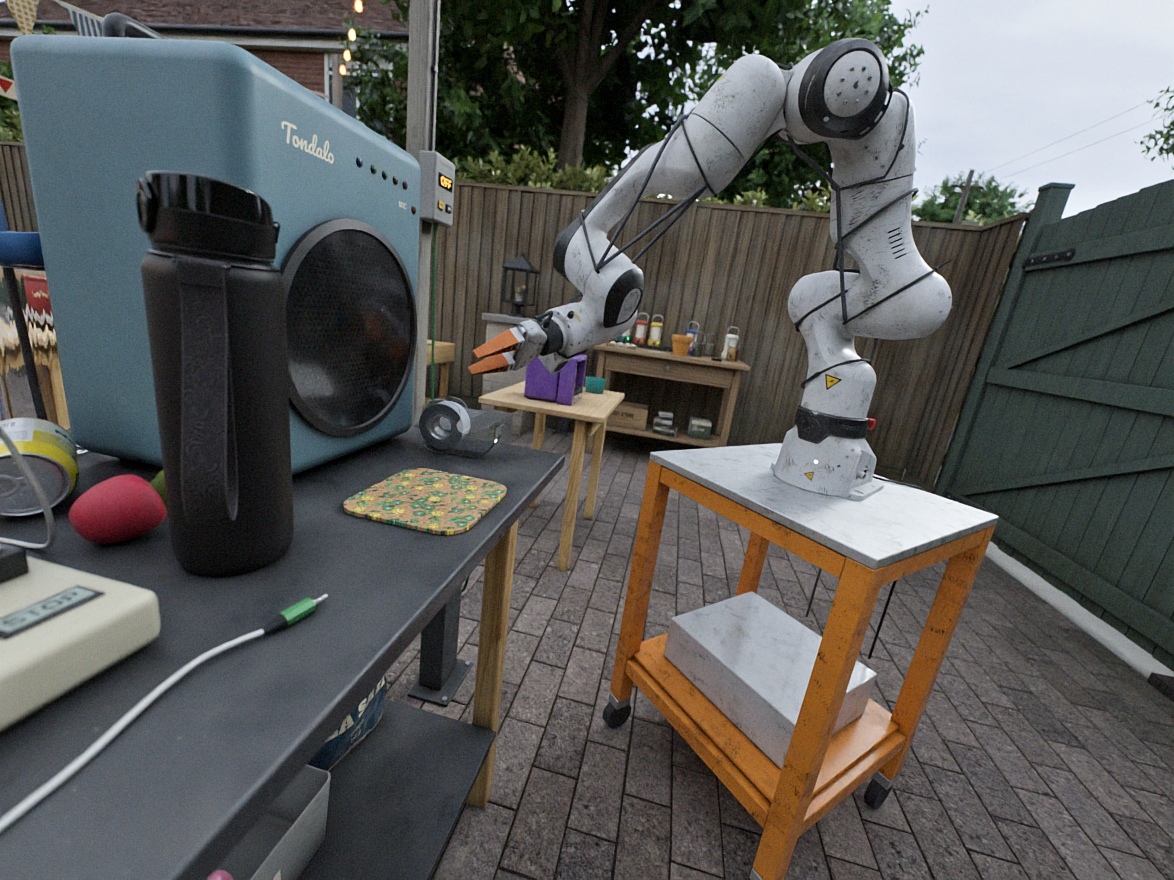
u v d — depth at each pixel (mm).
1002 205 27300
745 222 3257
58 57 407
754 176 10441
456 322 3857
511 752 1035
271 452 355
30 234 469
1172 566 1627
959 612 887
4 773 208
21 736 225
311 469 582
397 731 827
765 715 850
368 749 788
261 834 647
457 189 3602
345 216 525
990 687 1448
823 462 838
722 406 3447
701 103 677
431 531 464
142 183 287
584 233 788
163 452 332
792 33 4915
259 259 324
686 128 685
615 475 2957
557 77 5804
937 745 1205
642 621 1054
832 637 659
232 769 222
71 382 490
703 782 1025
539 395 1714
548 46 5015
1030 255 2550
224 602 332
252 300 319
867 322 774
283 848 557
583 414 1590
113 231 437
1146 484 1761
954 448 2914
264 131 414
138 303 450
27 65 415
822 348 826
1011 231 2711
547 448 3324
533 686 1224
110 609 260
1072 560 2010
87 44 401
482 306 3778
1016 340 2581
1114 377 1965
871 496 864
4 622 238
